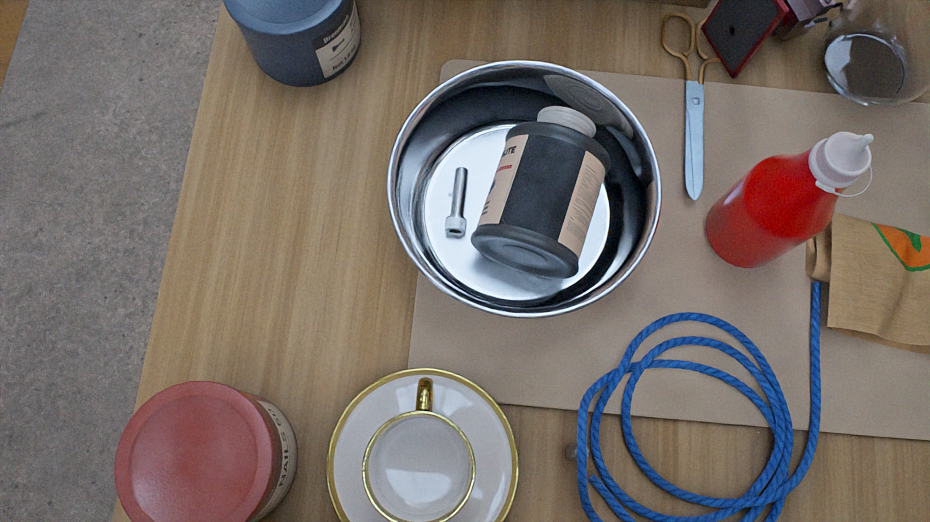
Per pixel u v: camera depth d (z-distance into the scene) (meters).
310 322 0.582
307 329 0.580
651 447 0.556
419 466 0.533
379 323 0.582
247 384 0.567
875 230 0.583
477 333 0.576
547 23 0.663
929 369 0.570
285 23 0.558
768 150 0.624
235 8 0.562
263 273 0.593
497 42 0.657
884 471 0.552
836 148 0.432
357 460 0.540
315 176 0.618
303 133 0.630
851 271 0.566
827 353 0.573
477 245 0.554
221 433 0.471
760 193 0.500
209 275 0.592
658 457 0.554
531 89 0.585
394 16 0.664
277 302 0.586
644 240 0.524
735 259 0.575
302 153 0.624
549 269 0.562
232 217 0.607
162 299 0.586
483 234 0.521
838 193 0.445
